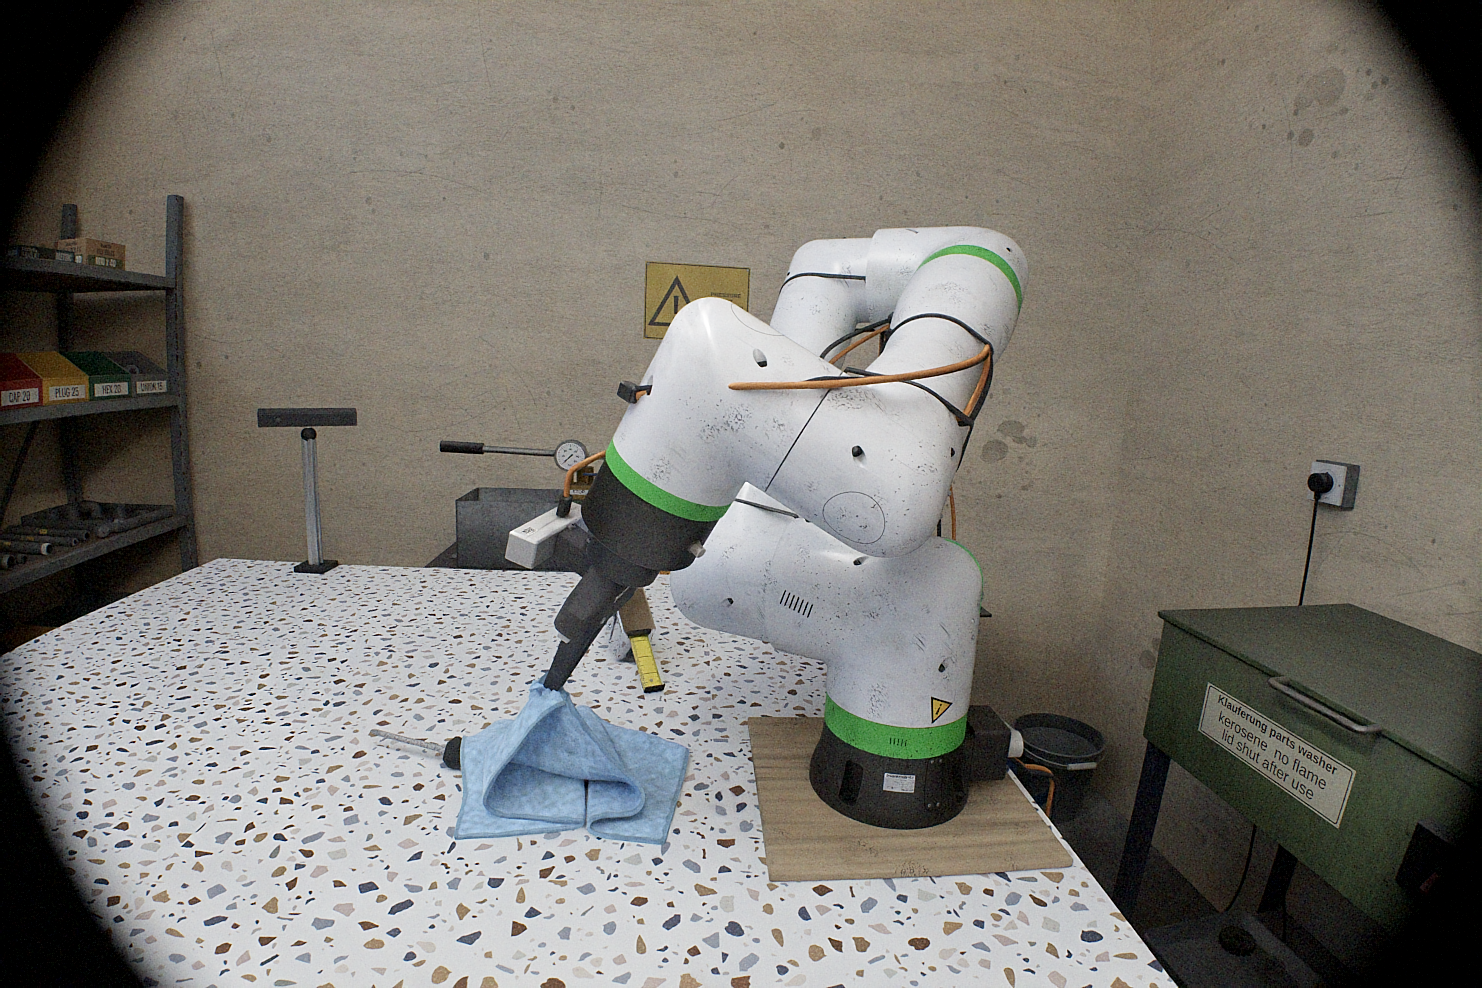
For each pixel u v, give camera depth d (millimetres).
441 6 1704
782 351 456
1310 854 851
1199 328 1805
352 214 1768
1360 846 770
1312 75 1372
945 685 586
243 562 1264
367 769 642
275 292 1775
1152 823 1243
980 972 443
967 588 582
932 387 498
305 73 1687
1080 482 2150
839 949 464
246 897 454
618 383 1930
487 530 1658
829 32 1838
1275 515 1540
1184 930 1276
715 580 653
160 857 474
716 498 489
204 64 1641
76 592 1769
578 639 521
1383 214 1231
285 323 1792
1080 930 480
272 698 759
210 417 1805
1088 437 2128
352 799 592
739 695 856
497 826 573
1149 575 1997
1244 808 986
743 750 729
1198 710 1109
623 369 1925
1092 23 1915
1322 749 857
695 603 669
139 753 610
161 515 1698
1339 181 1336
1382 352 1256
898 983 434
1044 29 1902
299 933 431
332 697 778
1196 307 1816
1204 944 1255
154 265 1715
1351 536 1330
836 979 437
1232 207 1668
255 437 1830
